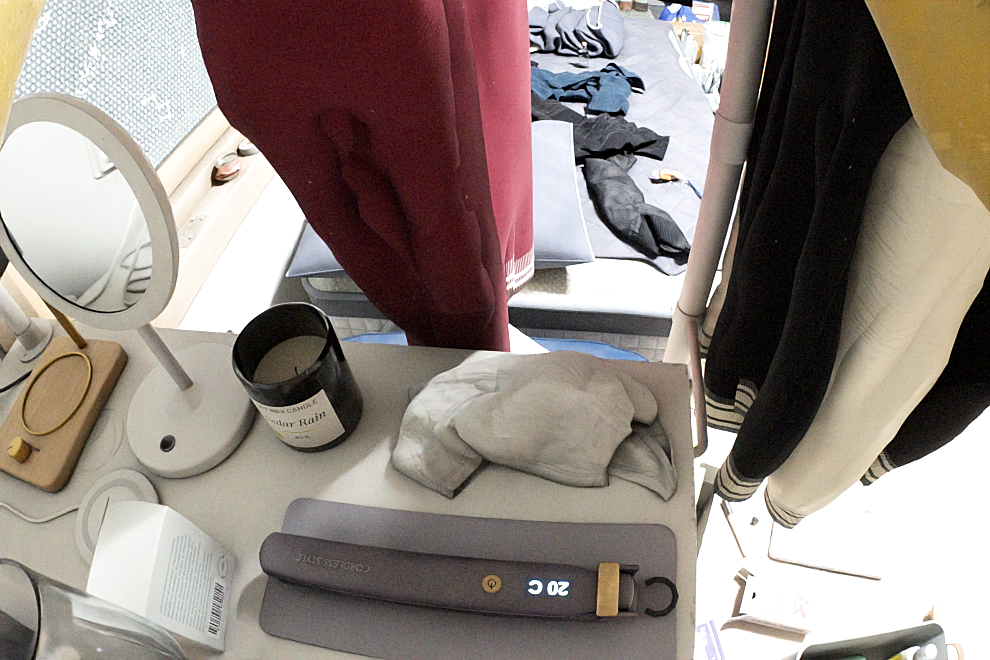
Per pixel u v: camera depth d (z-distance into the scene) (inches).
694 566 12.80
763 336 17.28
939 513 38.34
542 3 85.24
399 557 12.15
